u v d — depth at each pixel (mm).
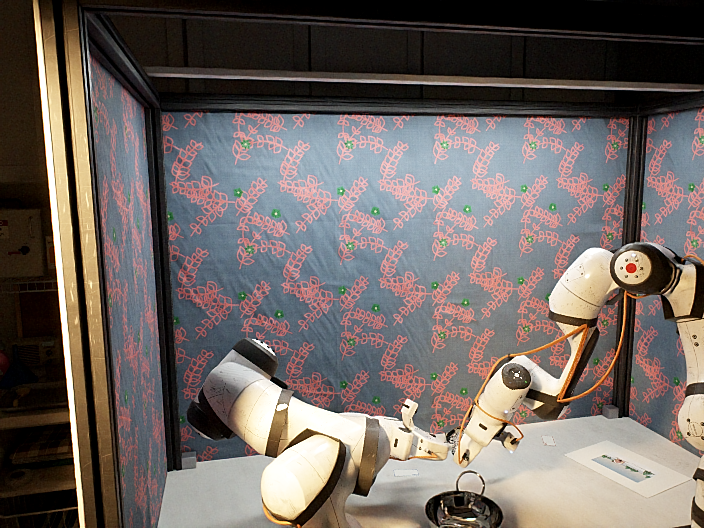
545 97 2190
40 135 1786
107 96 979
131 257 1156
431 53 2051
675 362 1740
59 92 632
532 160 1778
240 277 1624
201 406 1046
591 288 1238
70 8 623
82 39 636
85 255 663
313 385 1721
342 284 1696
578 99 2226
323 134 1619
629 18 786
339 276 1690
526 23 744
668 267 1111
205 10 655
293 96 1547
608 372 1147
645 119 1803
